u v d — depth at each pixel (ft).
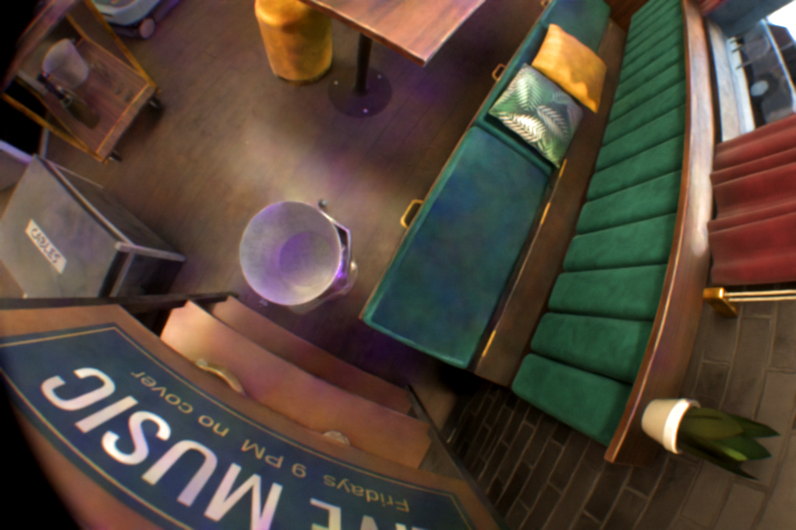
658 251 2.239
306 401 2.481
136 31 3.055
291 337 3.476
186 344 2.152
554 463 2.262
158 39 3.469
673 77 3.079
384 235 4.512
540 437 2.616
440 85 5.273
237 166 3.873
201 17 3.823
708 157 2.291
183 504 0.530
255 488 0.834
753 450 0.951
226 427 1.089
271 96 4.189
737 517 0.847
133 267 2.310
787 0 2.330
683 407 1.321
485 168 3.542
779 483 0.779
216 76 3.873
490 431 3.324
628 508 1.444
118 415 0.632
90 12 2.764
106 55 2.597
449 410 4.380
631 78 4.133
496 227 3.464
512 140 3.760
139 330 1.234
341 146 4.488
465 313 3.174
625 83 4.249
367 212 4.478
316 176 4.288
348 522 0.932
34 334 0.502
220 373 2.123
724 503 0.967
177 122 3.559
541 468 2.339
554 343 2.811
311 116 4.385
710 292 1.606
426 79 5.196
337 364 3.619
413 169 4.836
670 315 1.733
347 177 4.452
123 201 3.082
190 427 0.906
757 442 0.967
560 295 3.167
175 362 1.266
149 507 0.422
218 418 1.110
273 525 0.699
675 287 1.790
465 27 5.743
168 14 3.555
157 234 3.271
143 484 0.478
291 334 3.483
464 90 5.430
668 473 1.397
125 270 2.179
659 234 2.308
